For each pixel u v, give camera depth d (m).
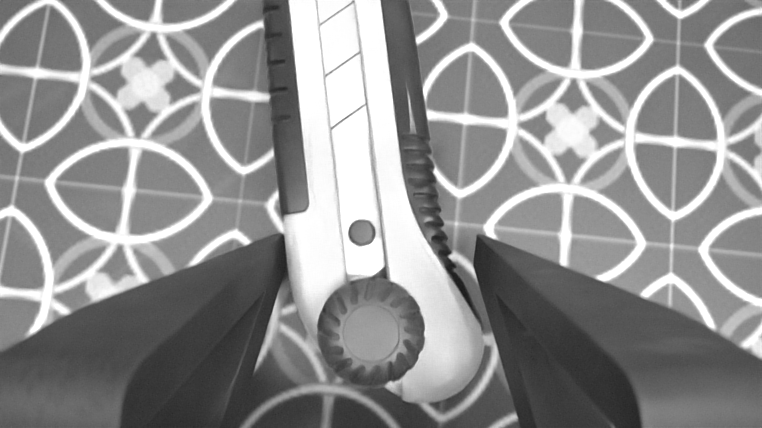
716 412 0.069
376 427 0.149
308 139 0.140
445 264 0.137
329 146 0.140
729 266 0.158
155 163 0.156
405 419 0.150
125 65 0.159
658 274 0.157
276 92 0.143
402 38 0.144
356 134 0.145
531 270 0.113
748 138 0.163
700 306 0.156
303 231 0.137
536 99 0.162
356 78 0.147
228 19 0.162
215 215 0.155
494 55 0.163
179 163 0.156
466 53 0.163
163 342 0.080
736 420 0.069
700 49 0.166
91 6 0.161
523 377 0.114
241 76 0.160
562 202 0.159
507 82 0.162
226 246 0.154
